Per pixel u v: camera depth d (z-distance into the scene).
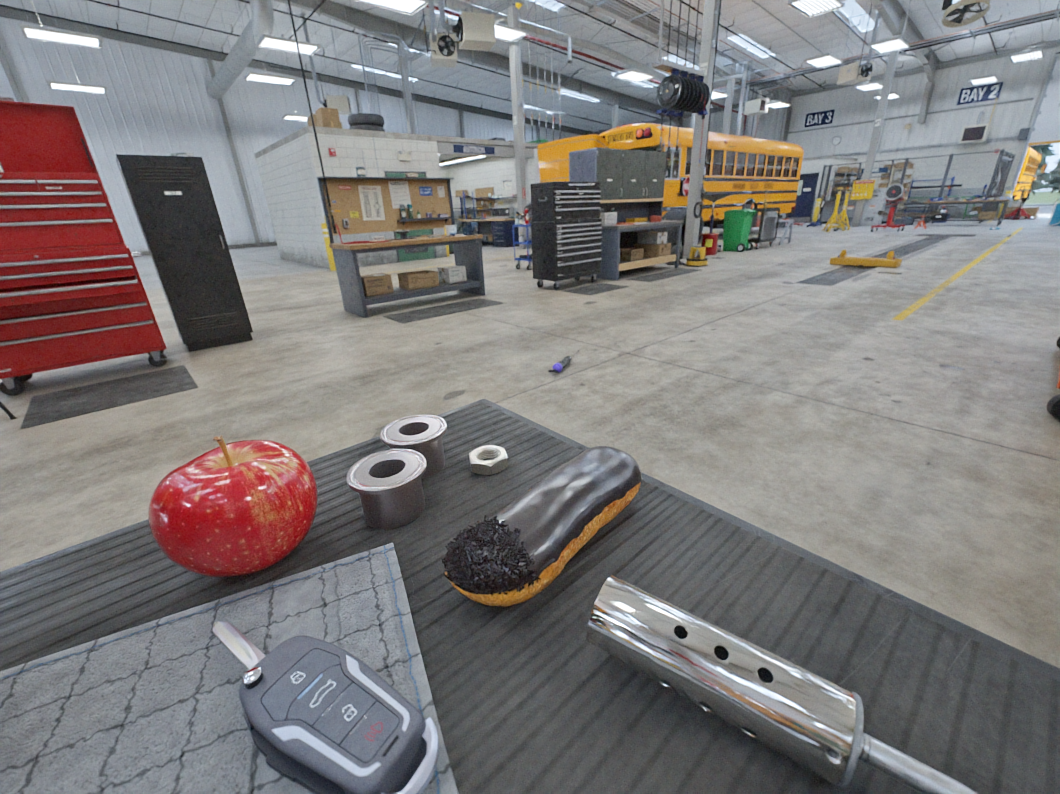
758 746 0.164
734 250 10.762
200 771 0.162
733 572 0.241
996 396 2.689
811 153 23.253
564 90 23.394
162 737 0.173
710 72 8.572
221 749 0.169
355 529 0.287
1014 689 0.179
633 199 7.801
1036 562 1.489
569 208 6.475
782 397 2.802
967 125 18.884
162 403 3.137
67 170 3.645
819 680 0.157
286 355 4.119
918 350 3.526
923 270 7.086
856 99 21.334
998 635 1.252
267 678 0.176
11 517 1.959
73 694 0.191
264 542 0.232
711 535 0.269
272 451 0.261
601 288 6.728
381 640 0.209
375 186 5.819
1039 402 2.591
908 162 18.565
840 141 22.208
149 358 3.883
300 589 0.240
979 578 1.438
